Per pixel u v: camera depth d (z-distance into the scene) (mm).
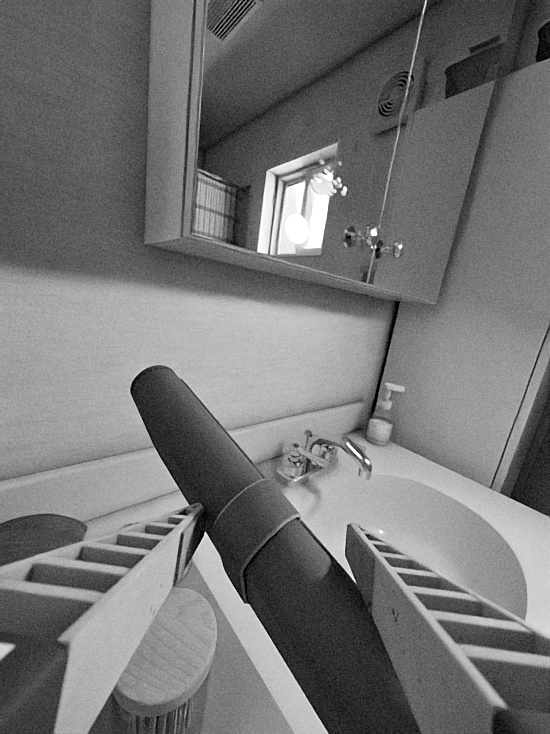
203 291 458
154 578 67
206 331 481
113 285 375
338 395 798
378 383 934
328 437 566
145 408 136
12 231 302
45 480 365
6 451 349
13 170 291
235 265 483
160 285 413
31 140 294
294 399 678
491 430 697
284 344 608
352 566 99
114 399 414
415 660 56
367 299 765
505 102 647
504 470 683
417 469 697
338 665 73
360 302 748
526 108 621
